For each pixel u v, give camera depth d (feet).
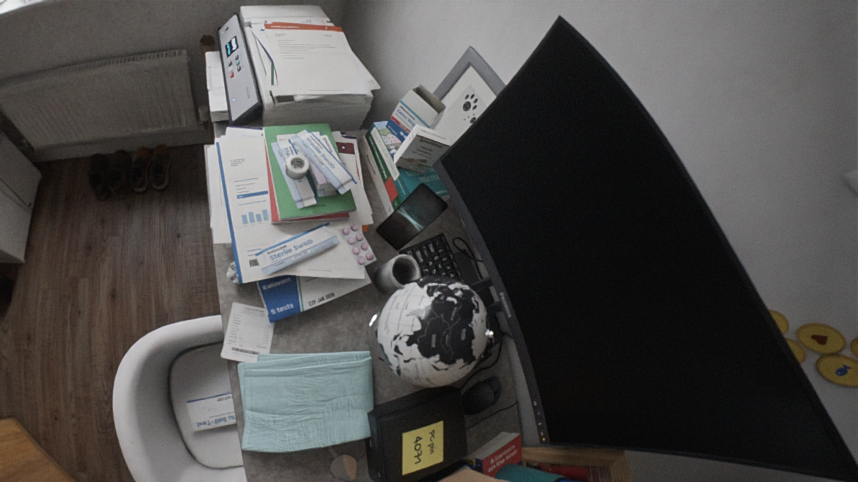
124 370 1.528
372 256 1.554
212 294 3.798
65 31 3.014
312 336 1.453
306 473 0.984
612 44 0.644
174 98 3.991
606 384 0.377
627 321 0.387
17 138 4.328
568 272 0.700
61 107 3.706
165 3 3.038
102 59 3.489
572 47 0.638
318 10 2.887
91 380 2.949
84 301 3.584
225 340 1.428
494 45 1.448
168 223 4.384
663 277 0.291
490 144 1.110
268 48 2.290
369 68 3.155
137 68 3.433
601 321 0.498
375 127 1.930
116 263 3.961
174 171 4.929
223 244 1.764
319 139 1.846
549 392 0.626
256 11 2.800
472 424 1.028
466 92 1.717
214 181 1.839
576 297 0.640
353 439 1.008
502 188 1.059
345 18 3.509
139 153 4.886
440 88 1.935
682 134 0.349
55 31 2.973
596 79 0.567
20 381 2.724
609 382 0.369
